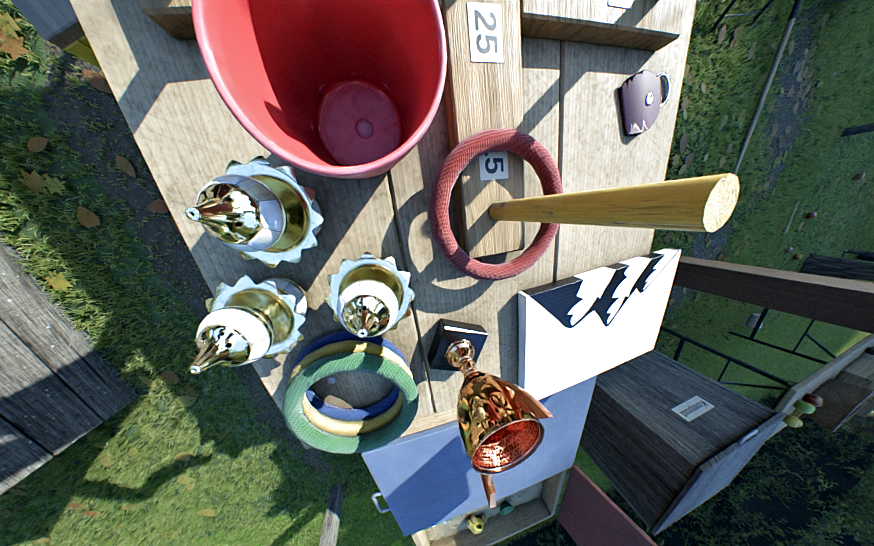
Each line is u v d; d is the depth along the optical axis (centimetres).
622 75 19.8
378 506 60.0
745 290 38.5
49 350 63.2
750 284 37.7
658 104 20.8
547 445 70.7
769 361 287.7
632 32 16.9
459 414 14.7
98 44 11.1
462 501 70.0
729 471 92.8
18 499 86.6
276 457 116.5
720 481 95.6
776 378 109.0
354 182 17.5
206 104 13.4
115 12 10.8
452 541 99.5
